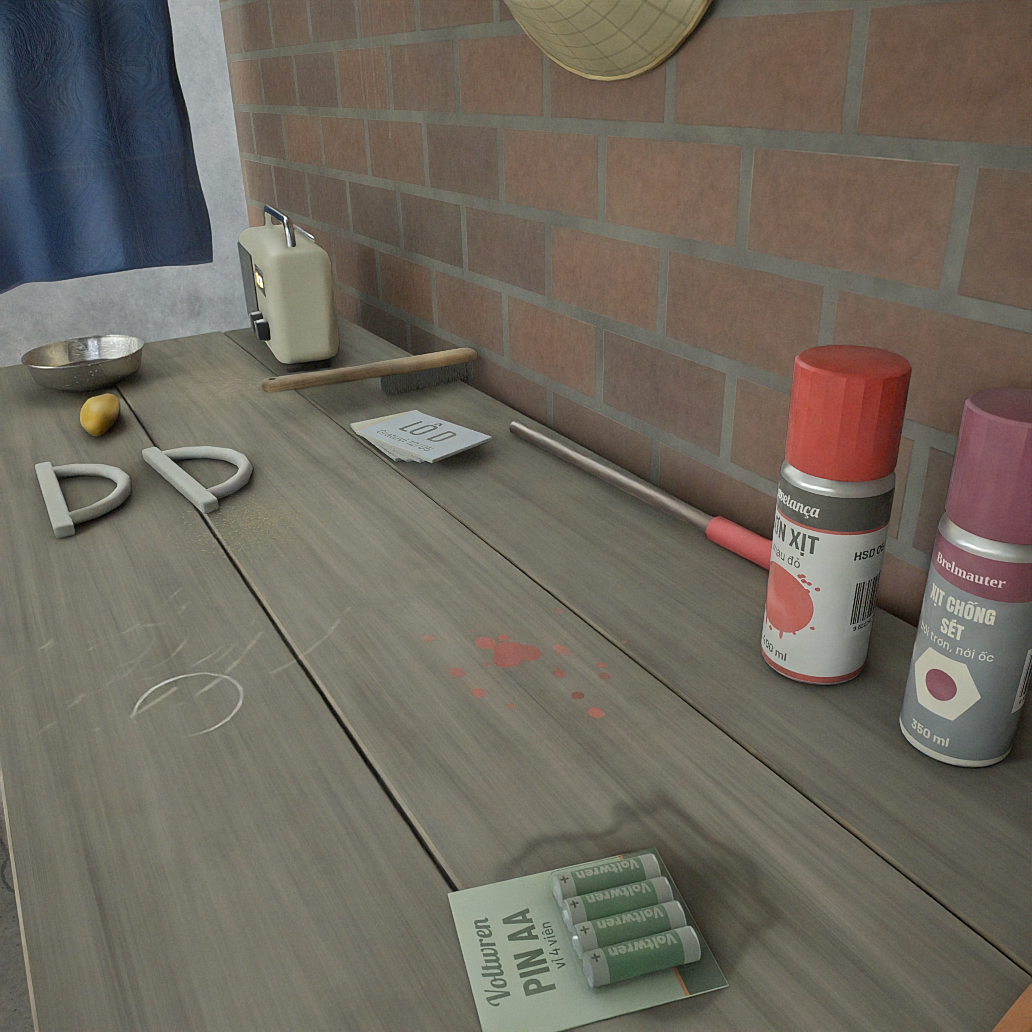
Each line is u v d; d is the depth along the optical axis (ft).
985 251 1.816
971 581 1.502
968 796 1.590
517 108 3.128
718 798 1.601
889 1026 1.206
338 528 2.588
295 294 3.772
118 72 5.254
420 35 3.585
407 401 3.571
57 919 1.400
